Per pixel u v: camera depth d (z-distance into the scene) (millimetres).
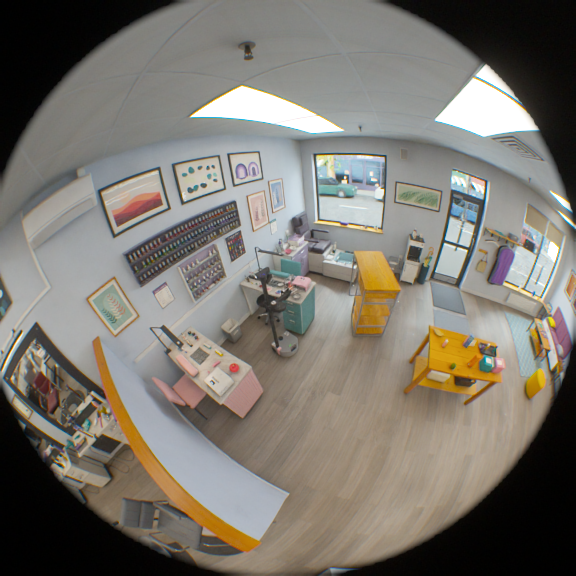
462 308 2560
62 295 791
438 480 542
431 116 755
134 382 1282
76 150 397
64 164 404
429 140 1649
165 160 1393
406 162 2467
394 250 3640
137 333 1587
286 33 198
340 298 3446
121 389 862
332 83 649
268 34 201
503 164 785
